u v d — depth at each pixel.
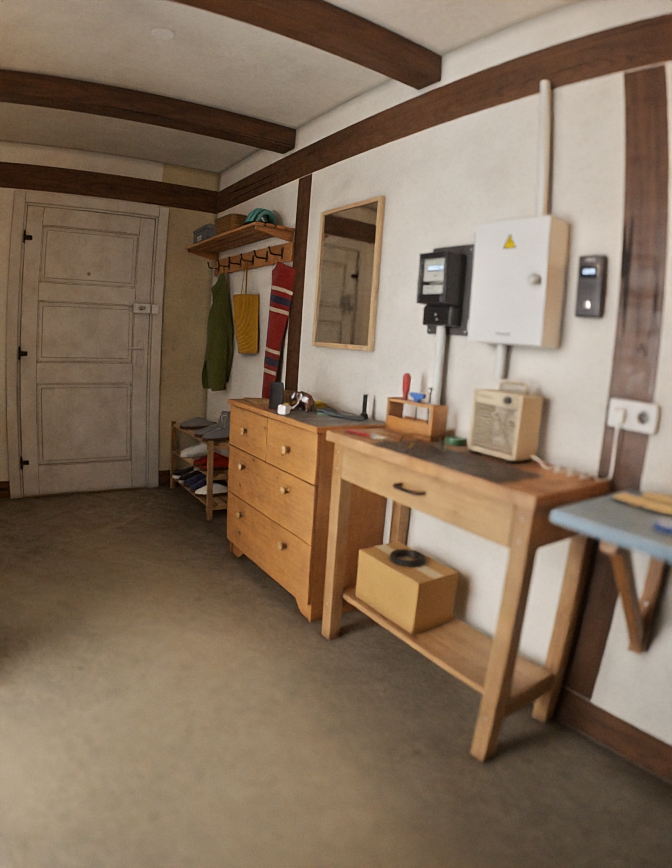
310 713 1.634
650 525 1.105
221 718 1.566
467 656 1.682
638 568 1.419
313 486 2.123
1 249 3.075
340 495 2.001
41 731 1.366
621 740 1.428
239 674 1.813
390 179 2.252
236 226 3.145
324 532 2.186
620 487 1.468
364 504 2.284
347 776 1.362
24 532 2.843
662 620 1.351
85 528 3.024
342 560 2.062
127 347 3.699
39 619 1.982
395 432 2.077
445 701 1.733
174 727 1.494
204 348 4.034
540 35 1.551
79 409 3.575
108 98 2.287
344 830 1.166
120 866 0.968
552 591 1.667
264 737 1.500
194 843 1.077
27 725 1.376
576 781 1.330
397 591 1.867
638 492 1.403
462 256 1.895
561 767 1.394
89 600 2.201
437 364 2.001
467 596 1.979
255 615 2.248
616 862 1.017
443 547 2.080
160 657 1.858
